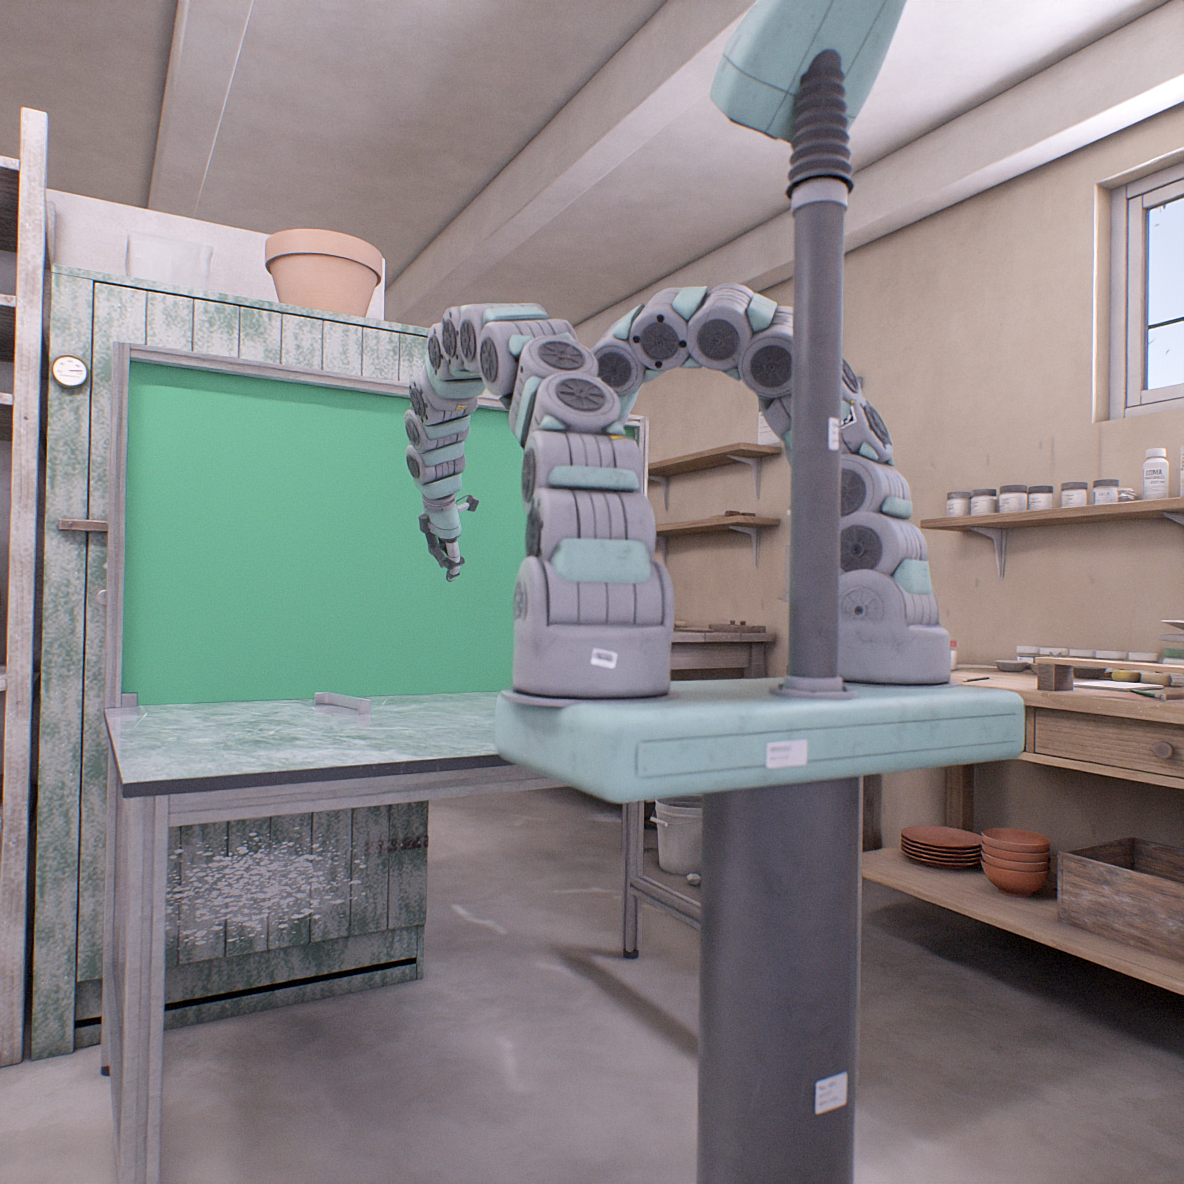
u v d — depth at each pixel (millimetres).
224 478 1921
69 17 2406
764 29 909
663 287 4257
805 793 900
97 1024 1886
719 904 936
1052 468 2668
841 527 1109
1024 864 2166
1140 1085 1793
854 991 939
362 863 2144
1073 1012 2113
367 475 2079
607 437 971
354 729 1556
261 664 1958
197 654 1893
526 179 3025
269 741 1412
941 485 3016
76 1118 1618
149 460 1848
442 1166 1499
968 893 2235
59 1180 1447
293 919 2064
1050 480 2673
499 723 953
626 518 906
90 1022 1879
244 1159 1509
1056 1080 1807
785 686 938
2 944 1787
